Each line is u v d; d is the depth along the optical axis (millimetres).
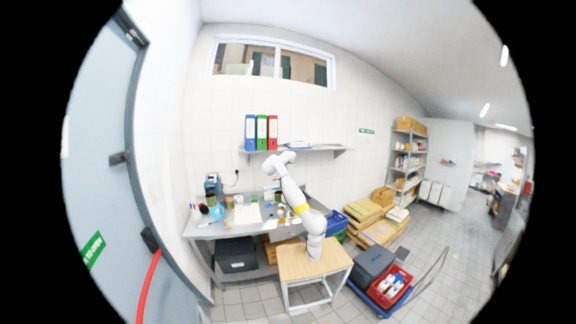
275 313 683
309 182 1599
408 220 1674
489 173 1482
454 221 1394
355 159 1866
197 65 844
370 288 717
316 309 738
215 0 429
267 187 1297
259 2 610
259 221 935
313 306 776
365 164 1991
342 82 1543
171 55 460
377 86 1856
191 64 811
